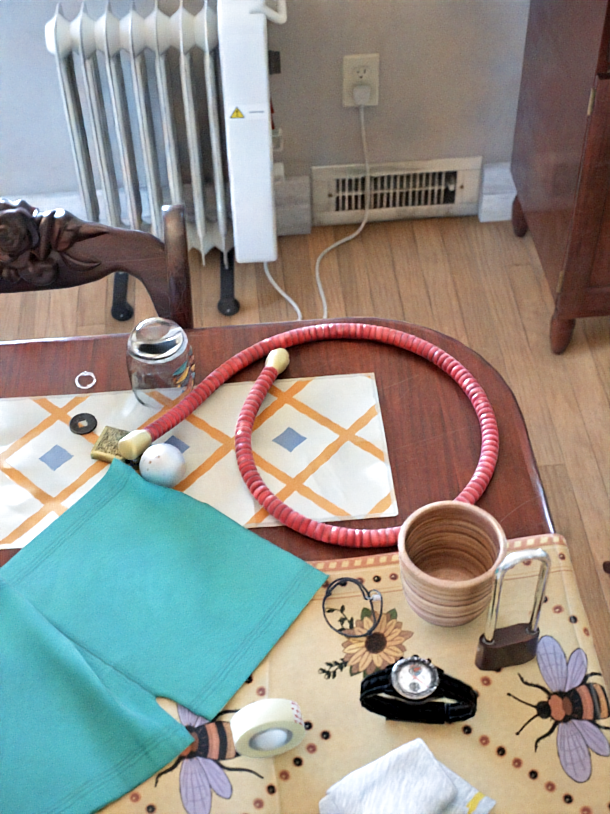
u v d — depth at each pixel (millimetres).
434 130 2460
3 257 1288
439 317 2409
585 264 2118
